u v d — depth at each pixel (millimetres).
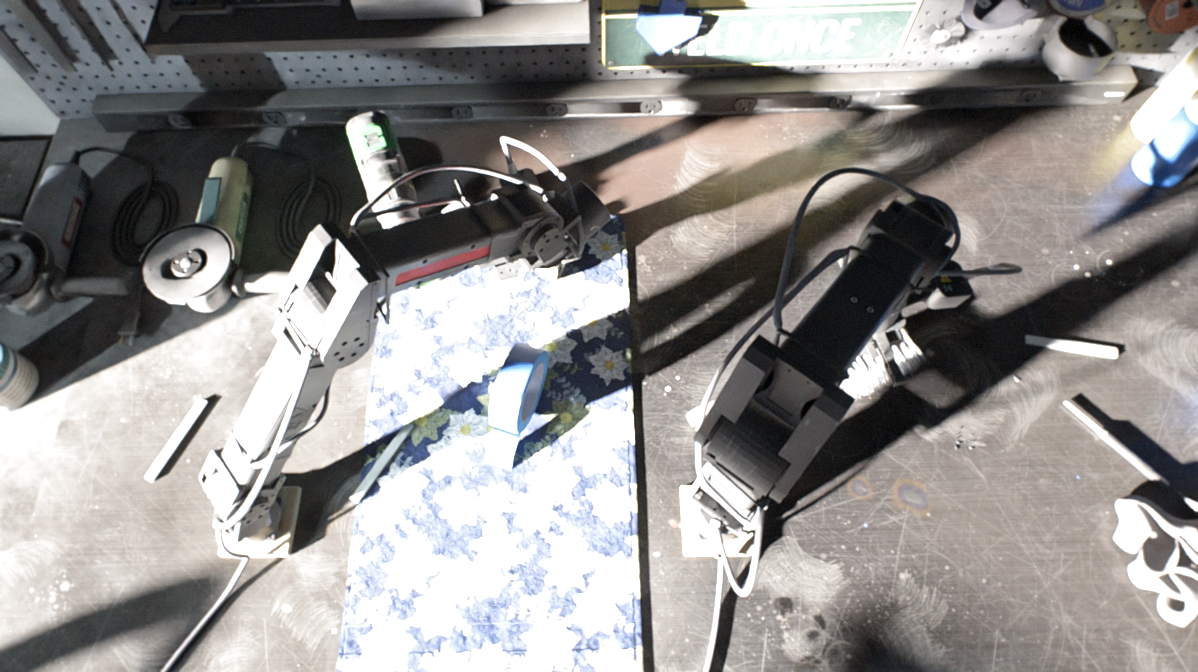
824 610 931
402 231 772
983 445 1019
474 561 959
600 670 901
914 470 1005
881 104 1257
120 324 1119
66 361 1094
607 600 936
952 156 1230
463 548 966
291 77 1227
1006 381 1058
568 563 956
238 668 913
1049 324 1096
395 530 977
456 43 1009
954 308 1109
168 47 1004
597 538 969
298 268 748
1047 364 1068
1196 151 1120
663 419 1042
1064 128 1251
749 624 925
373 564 959
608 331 1097
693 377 1068
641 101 1238
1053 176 1210
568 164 1235
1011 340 1085
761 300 1120
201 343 1104
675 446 1025
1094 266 1136
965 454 1014
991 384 1057
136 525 990
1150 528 931
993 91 1236
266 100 1237
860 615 928
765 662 906
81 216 1184
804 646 913
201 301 1076
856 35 1173
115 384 1078
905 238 685
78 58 1182
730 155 1238
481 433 1033
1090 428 1027
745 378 588
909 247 679
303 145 1261
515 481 1003
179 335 1110
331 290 764
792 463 591
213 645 924
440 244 778
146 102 1239
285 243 1169
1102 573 945
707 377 1068
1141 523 934
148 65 1198
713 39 1174
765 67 1231
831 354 594
